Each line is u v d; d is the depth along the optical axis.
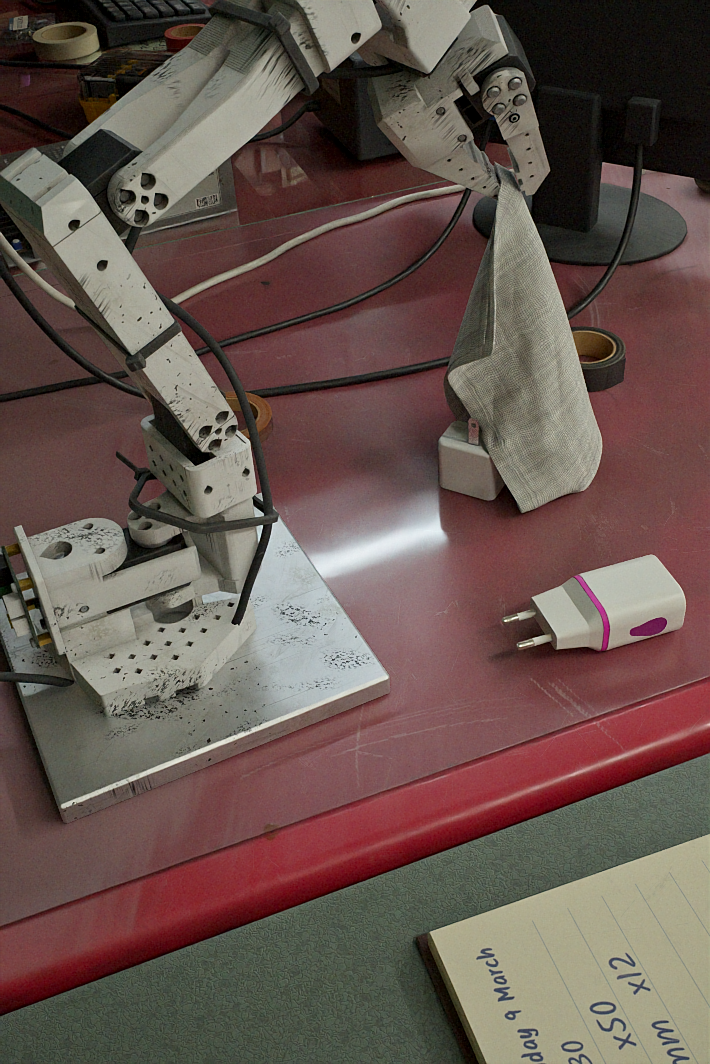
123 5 1.391
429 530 0.682
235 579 0.589
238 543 0.576
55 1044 0.399
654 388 0.779
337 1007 0.403
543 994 0.392
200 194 0.994
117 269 0.454
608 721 0.568
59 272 0.474
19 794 0.554
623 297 0.871
